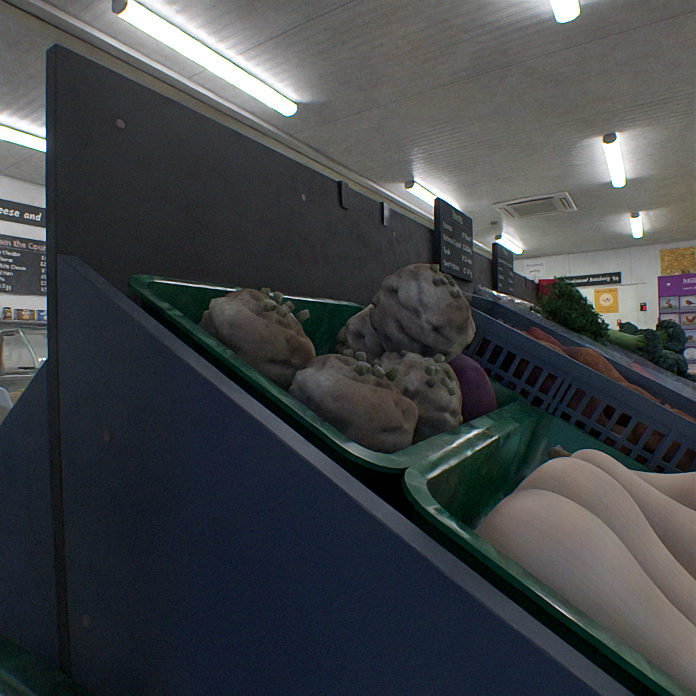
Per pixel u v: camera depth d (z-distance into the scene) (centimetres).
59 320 39.8
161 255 49.0
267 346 38.4
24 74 325.4
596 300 1418.8
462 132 441.6
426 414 42.3
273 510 27.8
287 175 66.4
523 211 689.9
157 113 48.9
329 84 355.6
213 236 54.9
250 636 28.9
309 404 35.2
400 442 34.4
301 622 26.9
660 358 128.6
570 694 19.6
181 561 32.1
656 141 465.9
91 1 260.3
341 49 313.7
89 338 37.5
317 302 62.6
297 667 27.0
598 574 25.3
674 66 336.9
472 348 66.1
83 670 38.7
